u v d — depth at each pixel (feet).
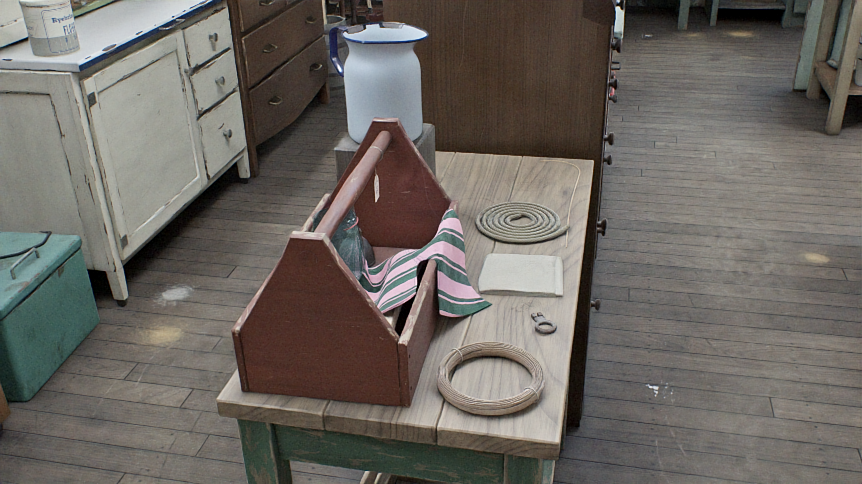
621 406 7.314
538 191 5.385
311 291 3.315
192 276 9.527
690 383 7.572
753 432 6.975
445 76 5.882
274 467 3.787
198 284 9.364
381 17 20.138
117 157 8.509
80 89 7.889
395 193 4.530
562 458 6.761
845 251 9.640
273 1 11.712
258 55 11.632
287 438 3.741
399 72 4.441
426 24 5.736
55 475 6.742
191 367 7.987
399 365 3.408
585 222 4.982
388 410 3.499
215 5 10.386
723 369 7.742
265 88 11.955
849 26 12.110
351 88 4.525
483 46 5.722
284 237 10.319
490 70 5.790
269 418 3.575
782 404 7.281
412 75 4.502
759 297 8.819
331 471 6.700
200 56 10.015
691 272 9.312
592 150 5.898
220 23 10.449
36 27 7.694
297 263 3.263
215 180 10.765
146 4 9.803
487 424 3.403
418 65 4.560
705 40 17.895
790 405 7.266
